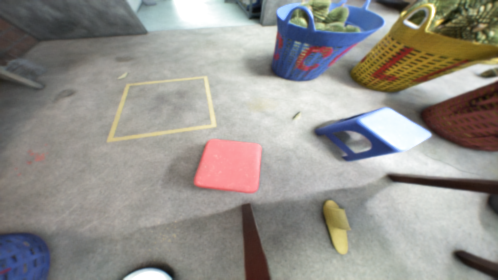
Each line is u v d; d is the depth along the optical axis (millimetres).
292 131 826
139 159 719
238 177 437
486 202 614
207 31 1642
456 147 772
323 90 1043
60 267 487
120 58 1284
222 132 819
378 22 748
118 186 642
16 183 647
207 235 541
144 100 969
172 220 568
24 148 751
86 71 1162
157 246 521
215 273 481
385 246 526
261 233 546
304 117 889
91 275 476
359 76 1060
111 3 1263
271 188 642
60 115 885
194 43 1465
